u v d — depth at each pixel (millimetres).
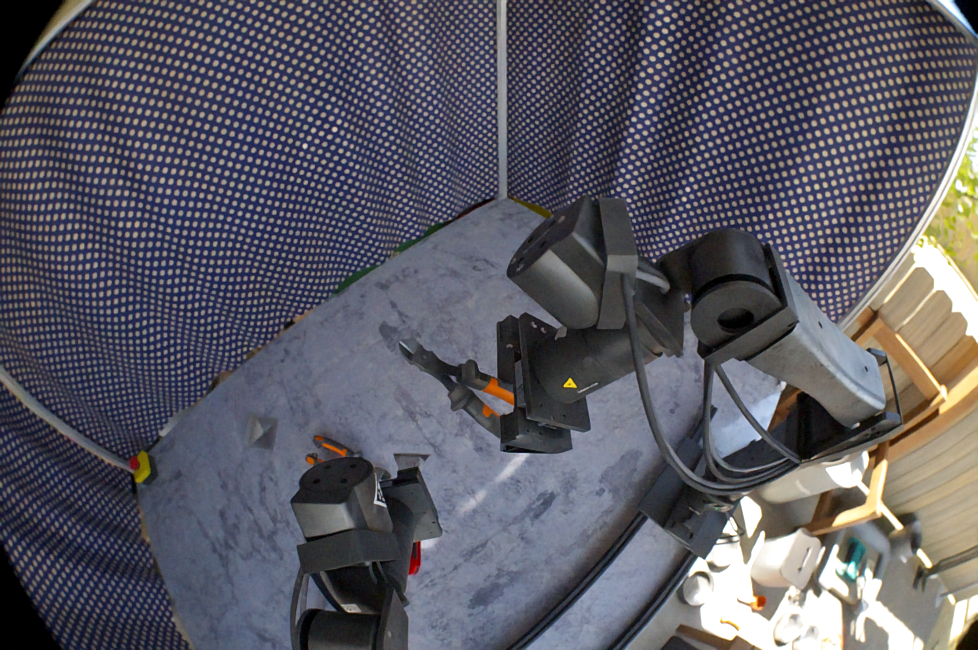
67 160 151
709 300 168
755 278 155
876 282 384
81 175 197
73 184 189
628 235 178
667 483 566
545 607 460
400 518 275
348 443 638
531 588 483
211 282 572
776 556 914
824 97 309
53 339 237
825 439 224
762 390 700
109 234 313
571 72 691
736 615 905
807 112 356
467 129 903
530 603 466
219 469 568
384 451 633
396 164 803
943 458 557
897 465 865
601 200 196
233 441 614
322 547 169
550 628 435
